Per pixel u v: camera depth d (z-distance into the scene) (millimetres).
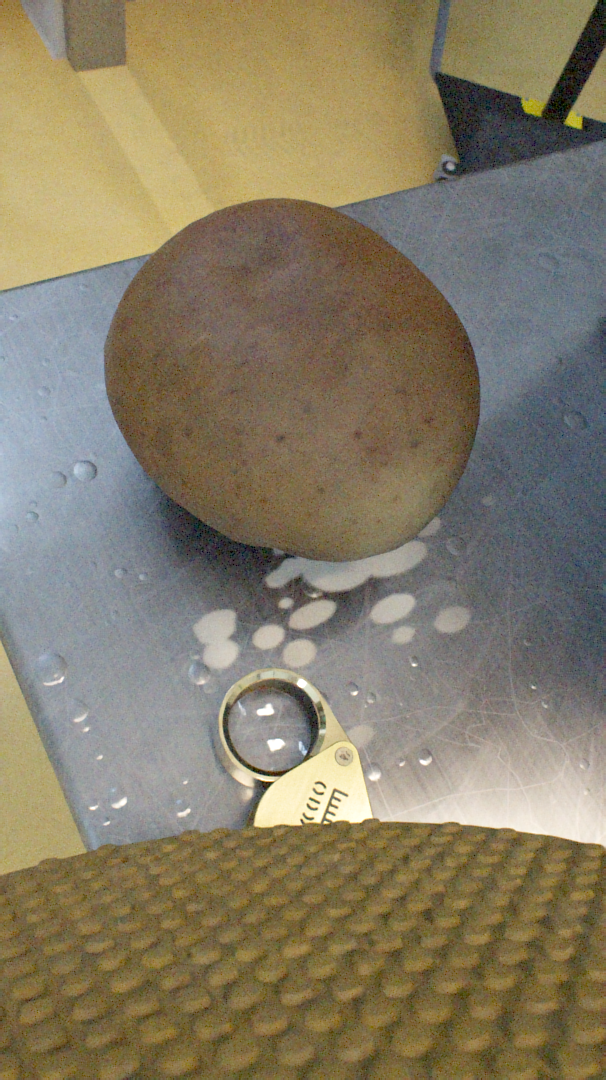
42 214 1407
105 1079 56
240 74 1679
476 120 1541
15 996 68
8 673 1055
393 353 165
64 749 185
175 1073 56
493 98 1607
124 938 79
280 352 161
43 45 1598
